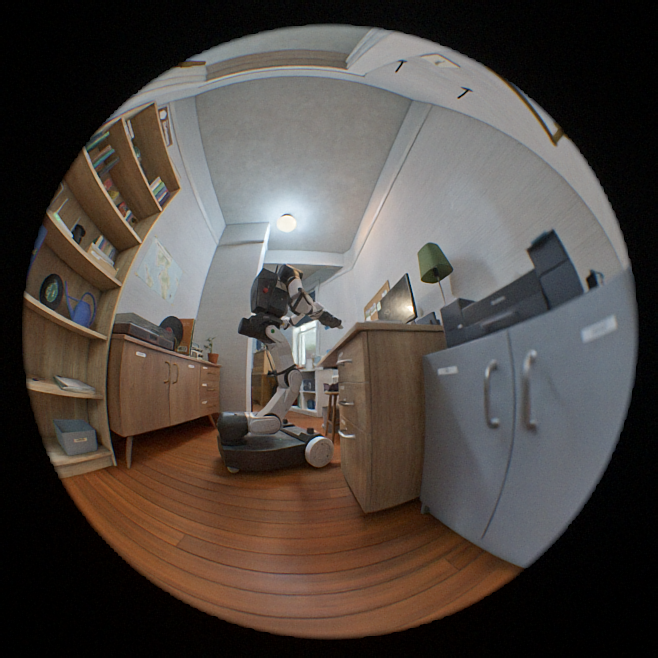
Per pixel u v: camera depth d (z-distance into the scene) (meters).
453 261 0.843
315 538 0.298
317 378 2.618
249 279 2.035
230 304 1.907
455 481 0.276
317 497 0.560
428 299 1.115
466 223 0.679
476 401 0.294
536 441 0.116
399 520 0.350
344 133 1.077
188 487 0.413
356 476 0.544
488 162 0.356
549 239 0.122
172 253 1.158
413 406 0.548
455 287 0.854
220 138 0.866
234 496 0.474
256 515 0.383
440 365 0.436
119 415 0.344
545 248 0.139
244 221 2.250
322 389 2.634
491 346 0.272
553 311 0.125
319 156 1.380
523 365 0.189
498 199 0.419
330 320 1.300
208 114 0.490
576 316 0.077
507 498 0.111
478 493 0.190
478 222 0.595
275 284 1.162
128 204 0.407
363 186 1.813
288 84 0.419
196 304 1.770
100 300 0.405
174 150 0.546
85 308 0.246
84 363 0.274
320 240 2.875
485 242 0.587
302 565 0.171
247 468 0.692
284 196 1.929
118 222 0.324
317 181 1.740
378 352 0.581
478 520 0.140
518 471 0.125
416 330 0.624
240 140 0.985
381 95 0.545
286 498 0.536
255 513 0.394
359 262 2.607
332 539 0.294
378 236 1.881
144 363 0.591
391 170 1.340
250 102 0.541
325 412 1.720
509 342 0.229
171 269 1.195
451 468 0.308
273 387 3.464
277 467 0.769
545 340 0.144
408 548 0.201
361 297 2.543
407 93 0.372
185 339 1.163
